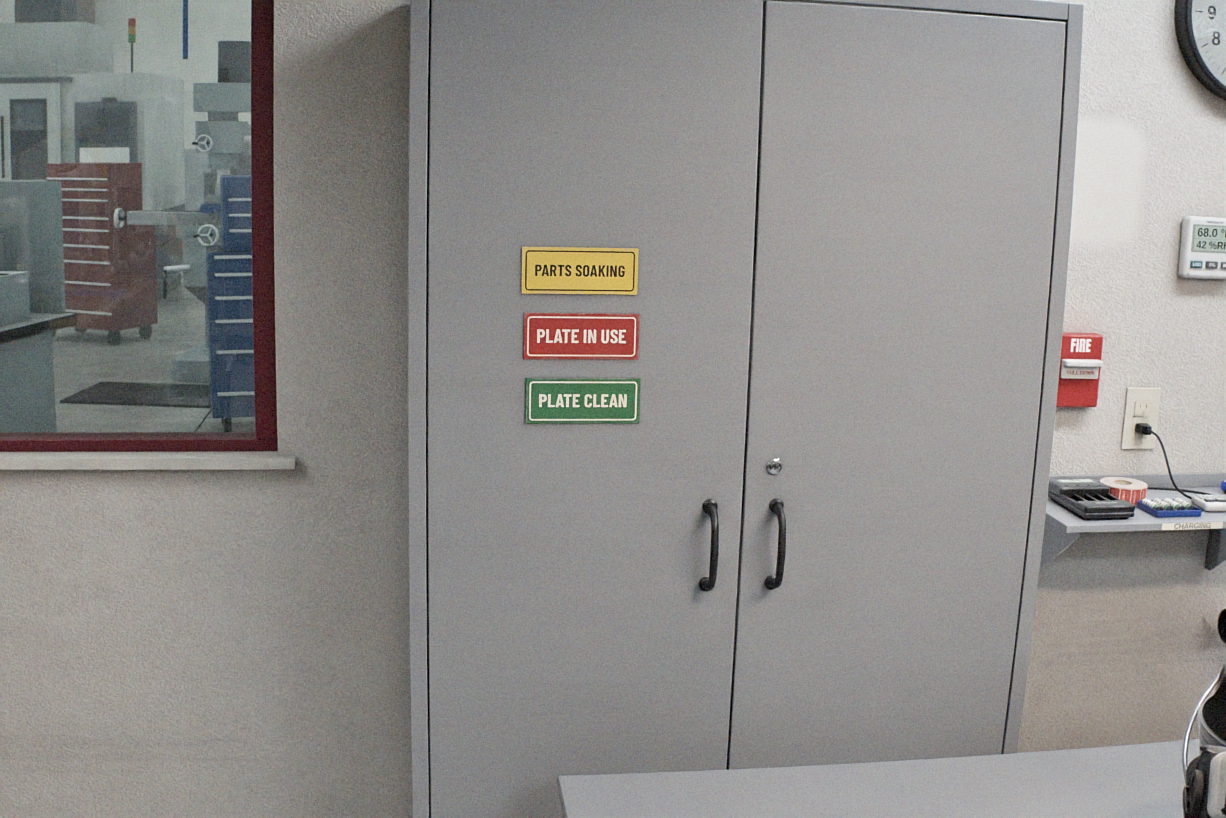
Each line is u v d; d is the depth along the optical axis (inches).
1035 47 69.66
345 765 92.48
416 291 68.45
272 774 91.98
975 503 74.64
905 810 68.05
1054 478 94.35
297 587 89.42
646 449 71.64
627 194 68.72
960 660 76.59
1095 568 96.46
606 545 72.48
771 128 68.90
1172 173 90.90
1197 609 98.37
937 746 77.60
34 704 88.87
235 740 91.13
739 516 73.06
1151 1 88.15
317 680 90.94
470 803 74.69
